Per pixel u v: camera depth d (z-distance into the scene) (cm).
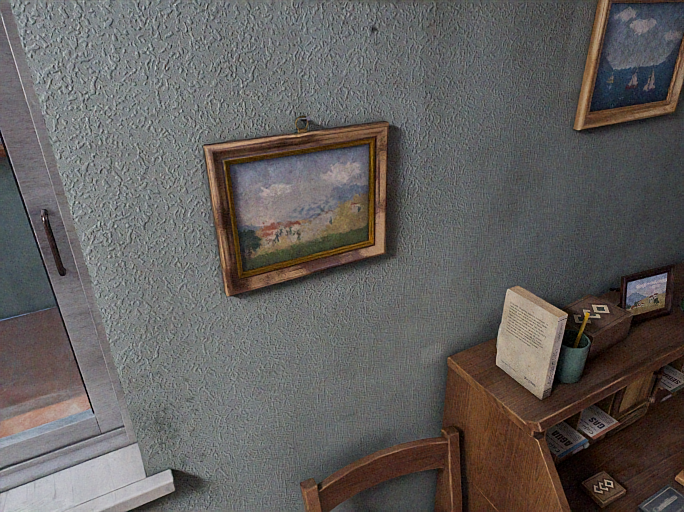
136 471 85.0
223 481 93.2
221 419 87.1
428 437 121.1
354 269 88.5
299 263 81.1
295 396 93.7
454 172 91.1
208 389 83.2
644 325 119.2
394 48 75.2
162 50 60.0
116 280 68.3
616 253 130.3
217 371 82.6
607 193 117.6
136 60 59.1
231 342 81.7
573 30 91.7
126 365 74.1
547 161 102.5
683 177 131.8
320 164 76.3
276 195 74.7
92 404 88.6
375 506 121.6
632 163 117.7
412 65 77.9
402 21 74.1
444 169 89.6
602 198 117.4
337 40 70.3
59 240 75.2
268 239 77.0
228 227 72.4
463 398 108.9
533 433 90.7
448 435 108.4
